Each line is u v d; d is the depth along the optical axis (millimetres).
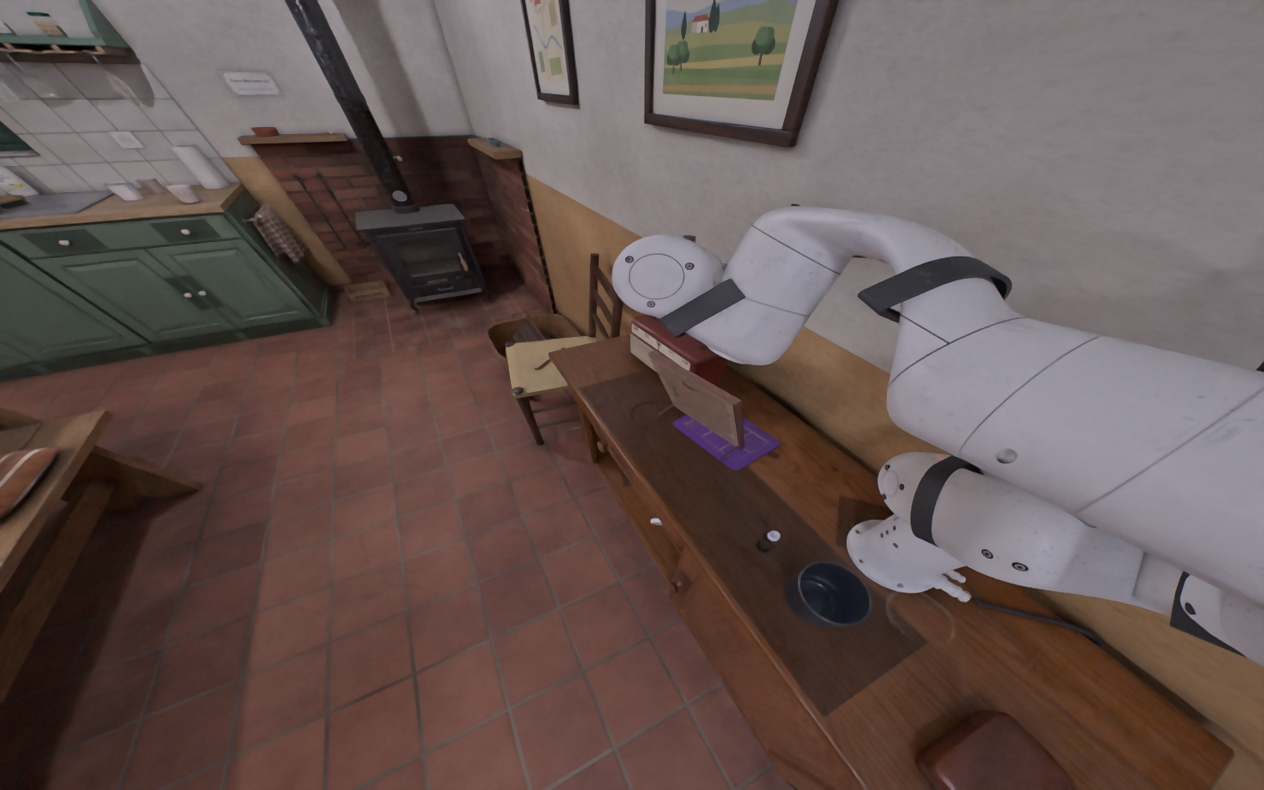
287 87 2001
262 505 1443
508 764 907
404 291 2434
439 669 1051
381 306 2684
